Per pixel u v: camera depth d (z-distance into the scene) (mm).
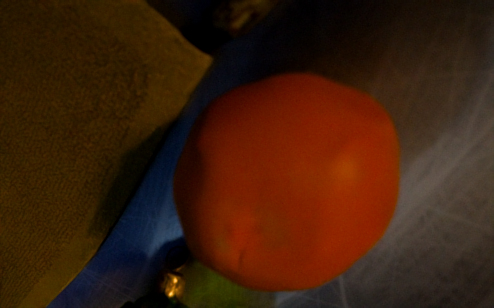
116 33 121
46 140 161
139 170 144
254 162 79
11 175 183
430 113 94
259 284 98
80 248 183
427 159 99
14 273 227
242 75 113
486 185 95
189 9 110
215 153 84
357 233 79
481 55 83
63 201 175
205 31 103
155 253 168
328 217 78
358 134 72
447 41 85
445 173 99
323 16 94
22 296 235
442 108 92
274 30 102
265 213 83
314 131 74
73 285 210
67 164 163
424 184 103
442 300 116
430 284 115
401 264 117
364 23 91
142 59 121
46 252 200
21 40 140
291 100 76
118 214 161
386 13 88
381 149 73
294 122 75
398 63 92
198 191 91
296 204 78
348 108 73
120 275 187
